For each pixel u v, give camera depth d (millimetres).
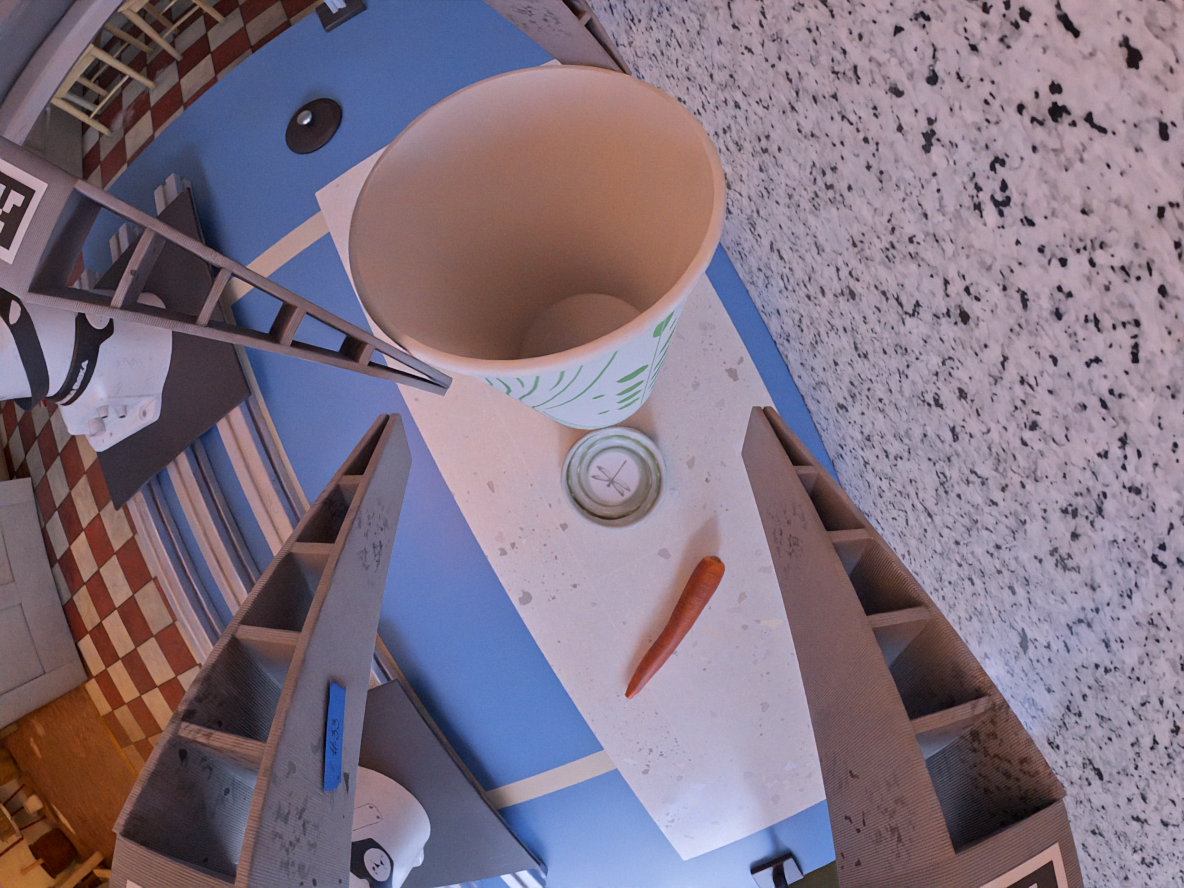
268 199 506
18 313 258
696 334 499
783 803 529
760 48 233
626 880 545
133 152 1308
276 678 61
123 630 1429
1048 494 192
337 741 56
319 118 487
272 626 61
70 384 346
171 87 1286
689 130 99
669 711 524
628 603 518
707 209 101
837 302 333
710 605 515
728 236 463
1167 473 110
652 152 119
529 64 486
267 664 58
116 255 477
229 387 474
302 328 514
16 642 1119
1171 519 111
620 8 350
